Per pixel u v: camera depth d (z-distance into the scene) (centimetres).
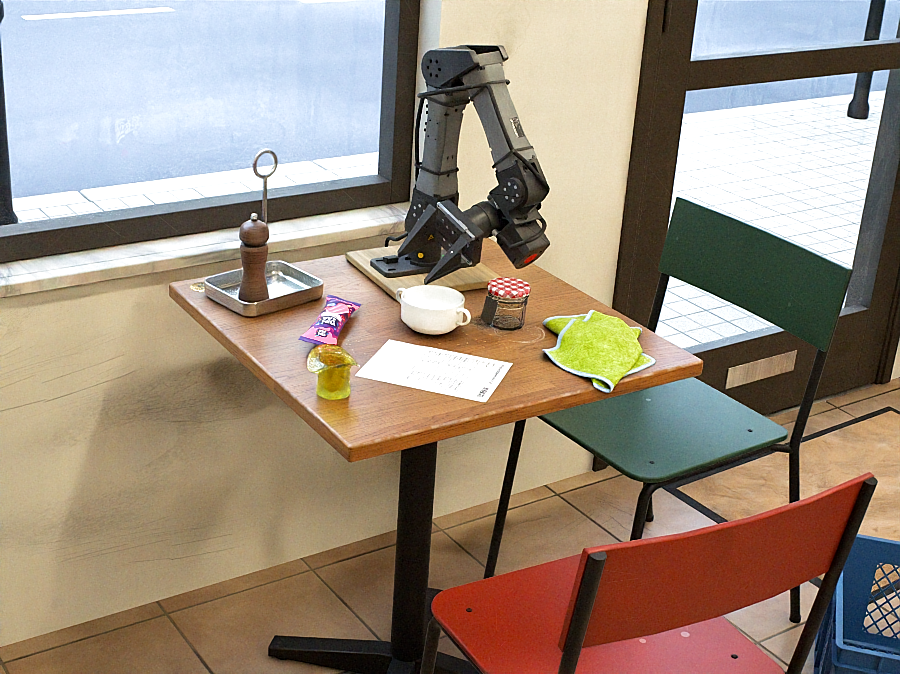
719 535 164.1
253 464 277.0
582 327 220.5
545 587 210.0
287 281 238.9
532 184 222.0
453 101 229.4
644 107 299.6
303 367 208.4
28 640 261.4
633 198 308.3
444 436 195.4
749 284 270.0
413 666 252.8
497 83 223.4
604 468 338.1
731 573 169.9
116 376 251.2
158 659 259.0
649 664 193.9
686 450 254.1
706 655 196.6
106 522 262.1
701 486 332.8
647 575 162.6
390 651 255.5
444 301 228.0
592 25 284.0
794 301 260.4
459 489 313.6
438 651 257.3
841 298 250.7
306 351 213.8
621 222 310.7
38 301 236.8
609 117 296.5
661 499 326.8
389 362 211.8
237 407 269.4
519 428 272.8
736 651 197.9
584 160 297.1
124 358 250.8
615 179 304.5
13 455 245.2
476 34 268.2
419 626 251.1
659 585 164.5
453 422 195.4
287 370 207.1
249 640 266.3
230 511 278.2
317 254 266.5
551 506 320.5
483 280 242.3
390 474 299.6
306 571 289.6
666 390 277.3
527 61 277.9
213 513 275.9
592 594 158.7
